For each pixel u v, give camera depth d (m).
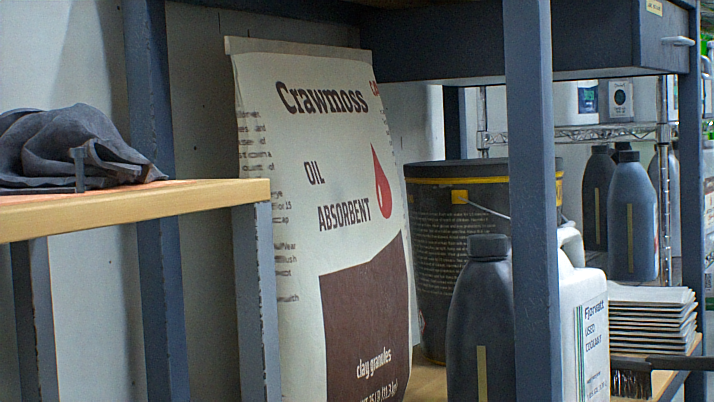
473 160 1.918
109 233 1.277
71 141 0.878
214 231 1.481
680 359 1.490
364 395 1.415
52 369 1.119
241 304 0.967
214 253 1.481
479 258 1.134
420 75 1.687
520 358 1.043
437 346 1.798
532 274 1.029
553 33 1.576
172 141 1.266
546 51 1.018
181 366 1.280
